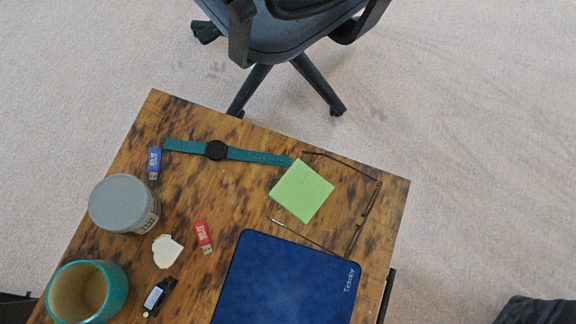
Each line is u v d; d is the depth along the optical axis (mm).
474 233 1201
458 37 1417
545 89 1370
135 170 612
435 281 1151
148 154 621
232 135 638
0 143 1209
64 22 1351
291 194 602
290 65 1346
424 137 1290
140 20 1369
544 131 1319
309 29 845
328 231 598
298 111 1295
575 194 1256
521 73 1384
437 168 1259
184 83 1304
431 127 1302
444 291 1143
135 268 568
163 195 602
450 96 1342
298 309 559
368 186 624
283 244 586
